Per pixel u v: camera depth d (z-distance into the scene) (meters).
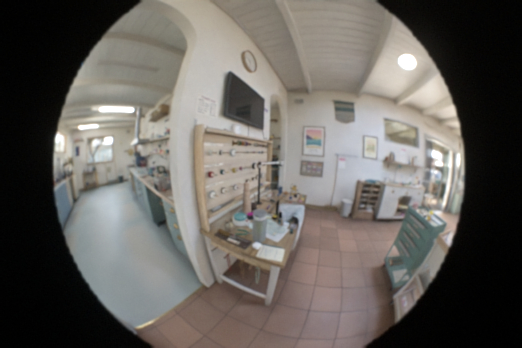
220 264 1.024
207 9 0.357
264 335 0.346
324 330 0.282
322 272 1.022
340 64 1.282
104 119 1.713
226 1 0.360
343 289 0.690
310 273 1.045
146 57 0.699
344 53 0.986
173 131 0.629
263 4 0.445
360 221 1.967
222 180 0.990
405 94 0.947
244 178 1.300
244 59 0.975
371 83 1.403
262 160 1.673
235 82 0.903
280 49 1.268
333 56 1.151
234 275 1.053
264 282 0.977
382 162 1.928
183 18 0.288
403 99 1.081
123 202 2.021
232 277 1.021
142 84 1.224
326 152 2.542
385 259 0.721
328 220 2.216
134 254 0.842
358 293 0.549
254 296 0.792
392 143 1.729
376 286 0.500
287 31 0.870
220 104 0.883
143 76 1.070
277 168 3.218
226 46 0.752
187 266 1.042
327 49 1.041
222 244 0.704
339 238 1.602
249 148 1.332
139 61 0.690
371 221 1.861
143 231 1.373
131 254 0.810
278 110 3.589
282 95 2.376
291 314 0.556
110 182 2.944
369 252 1.087
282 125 2.828
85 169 1.506
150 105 2.245
